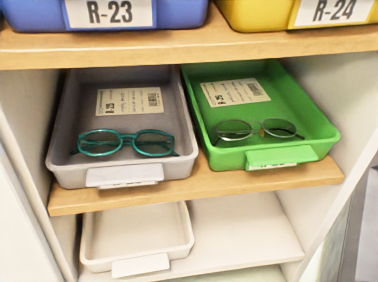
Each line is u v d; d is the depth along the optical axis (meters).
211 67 0.588
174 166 0.382
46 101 0.412
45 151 0.386
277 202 0.629
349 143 0.412
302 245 0.557
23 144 0.316
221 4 0.303
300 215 0.553
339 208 0.467
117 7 0.254
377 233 0.500
